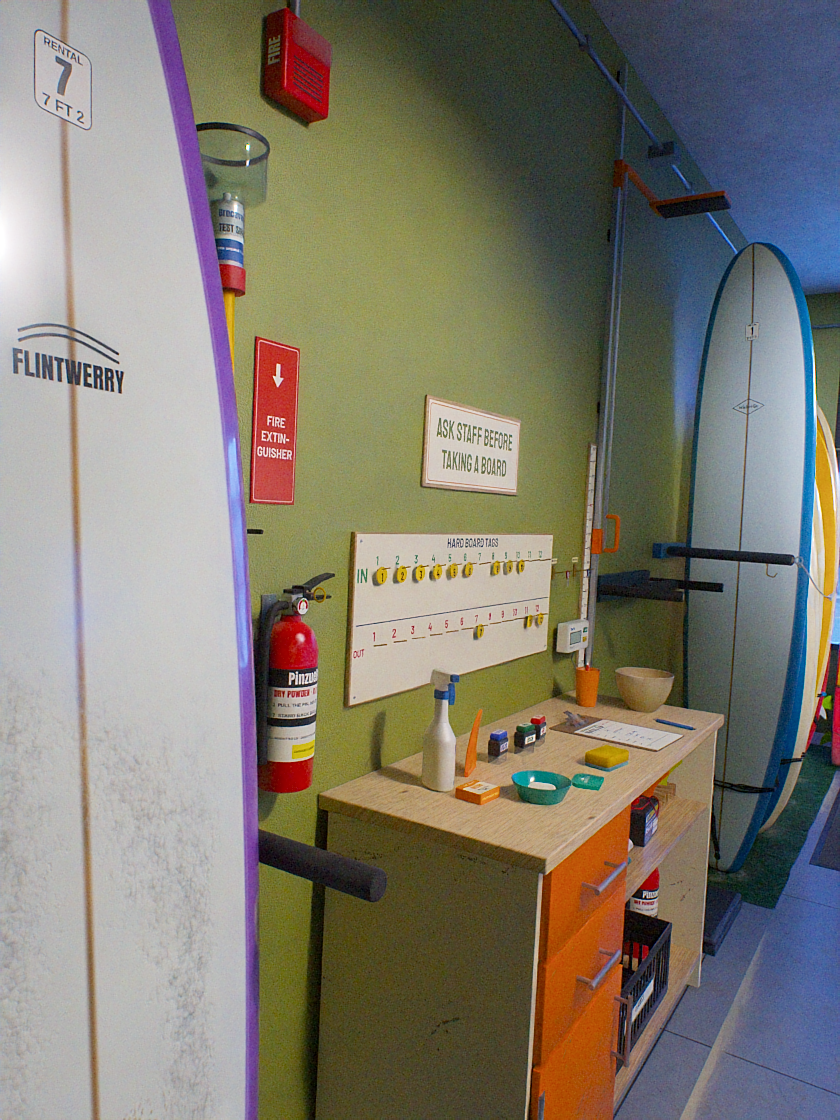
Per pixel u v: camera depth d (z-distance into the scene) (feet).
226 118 4.583
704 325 13.454
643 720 8.244
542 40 7.799
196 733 2.988
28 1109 2.382
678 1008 8.431
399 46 5.895
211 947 3.014
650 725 8.054
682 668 13.791
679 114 10.965
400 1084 5.434
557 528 8.914
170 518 2.917
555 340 8.528
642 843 7.458
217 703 3.098
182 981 2.879
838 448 18.731
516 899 4.953
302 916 5.650
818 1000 8.695
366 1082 5.583
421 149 6.220
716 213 13.602
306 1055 5.797
